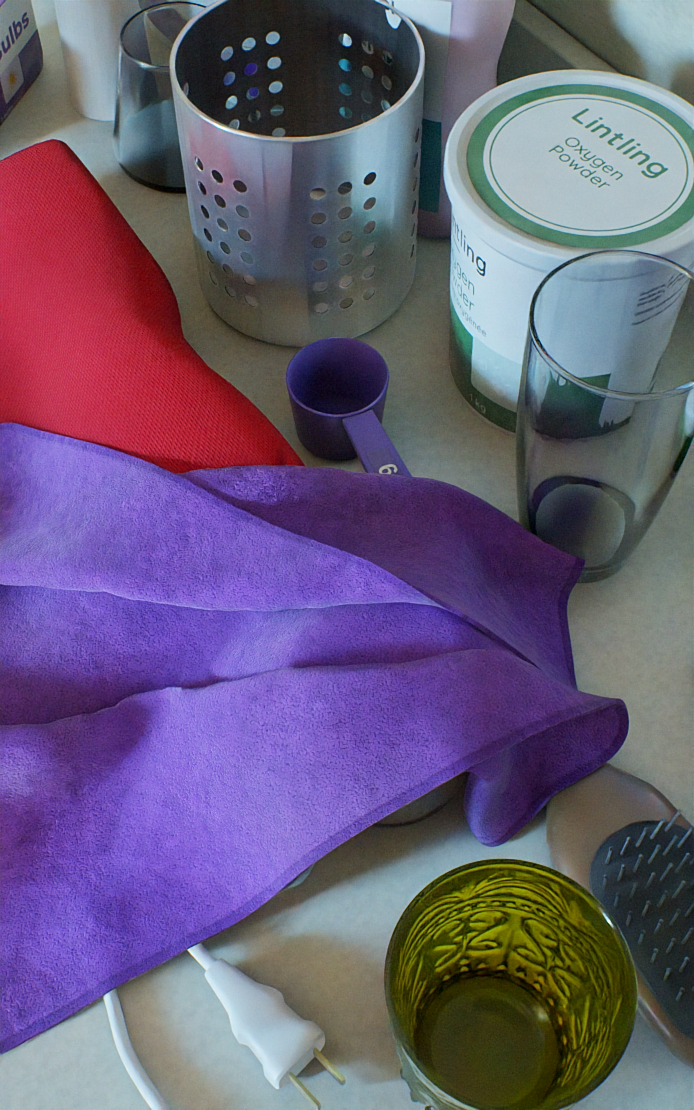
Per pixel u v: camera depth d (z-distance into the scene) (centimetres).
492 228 55.5
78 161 70.2
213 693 51.5
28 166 70.6
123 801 54.1
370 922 53.1
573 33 70.2
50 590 56.6
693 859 51.6
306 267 64.7
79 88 79.3
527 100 60.2
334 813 48.9
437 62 64.5
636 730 57.5
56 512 58.6
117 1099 49.5
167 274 73.2
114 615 55.2
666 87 66.1
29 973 52.0
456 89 66.1
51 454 61.0
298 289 65.9
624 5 65.7
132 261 65.5
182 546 55.2
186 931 51.9
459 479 65.1
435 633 52.1
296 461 58.3
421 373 68.9
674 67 64.9
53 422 62.2
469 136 59.0
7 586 57.8
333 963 52.2
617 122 59.3
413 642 52.1
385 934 52.8
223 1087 49.7
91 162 78.5
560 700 51.2
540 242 55.2
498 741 49.4
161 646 55.0
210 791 51.9
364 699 49.4
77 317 63.8
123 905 52.8
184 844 53.1
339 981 51.8
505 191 56.9
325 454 65.4
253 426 58.4
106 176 77.8
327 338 64.9
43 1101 49.5
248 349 70.0
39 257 67.4
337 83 69.6
